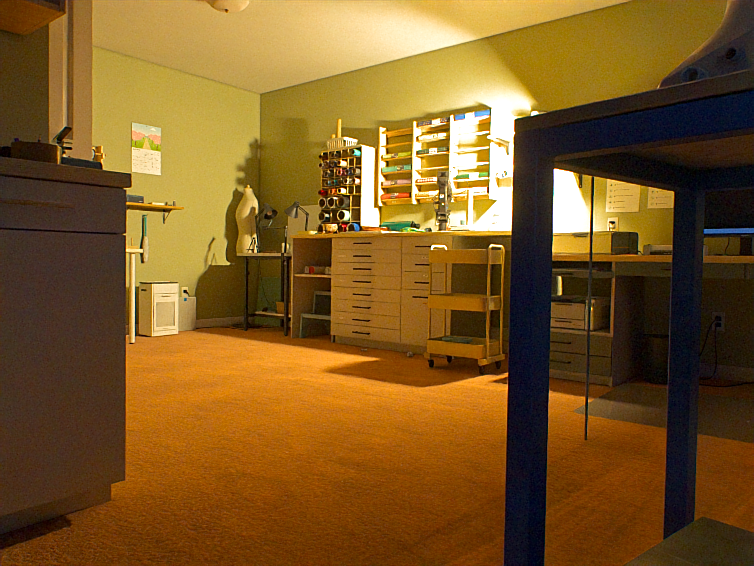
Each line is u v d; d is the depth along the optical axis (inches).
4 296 55.06
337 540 57.81
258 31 182.00
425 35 183.03
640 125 22.38
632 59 156.57
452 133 187.22
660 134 21.82
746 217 134.14
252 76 226.97
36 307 57.22
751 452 87.35
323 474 75.54
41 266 57.45
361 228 187.84
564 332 138.84
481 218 185.42
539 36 172.64
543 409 26.75
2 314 54.99
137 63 208.47
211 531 59.28
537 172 25.87
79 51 94.74
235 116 241.24
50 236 57.99
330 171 213.07
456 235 163.97
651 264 125.91
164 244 218.74
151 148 213.39
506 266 180.28
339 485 71.94
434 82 195.67
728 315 143.54
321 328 217.24
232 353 170.76
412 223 195.67
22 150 57.30
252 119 247.90
